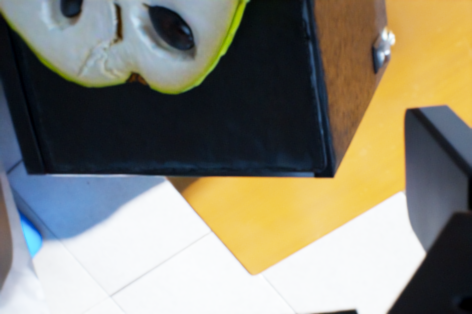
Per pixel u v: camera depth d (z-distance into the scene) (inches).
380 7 16.58
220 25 10.36
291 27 12.10
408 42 17.53
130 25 10.77
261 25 12.23
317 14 12.13
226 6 10.22
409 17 17.28
